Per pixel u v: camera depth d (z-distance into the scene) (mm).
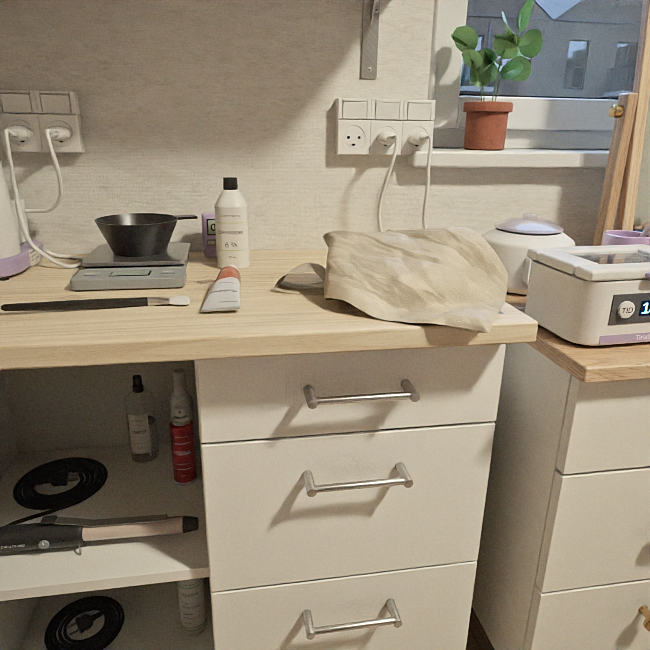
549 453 759
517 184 1071
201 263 917
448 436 760
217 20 894
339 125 956
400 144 985
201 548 828
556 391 736
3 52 859
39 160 917
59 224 955
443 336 644
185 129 939
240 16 898
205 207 986
